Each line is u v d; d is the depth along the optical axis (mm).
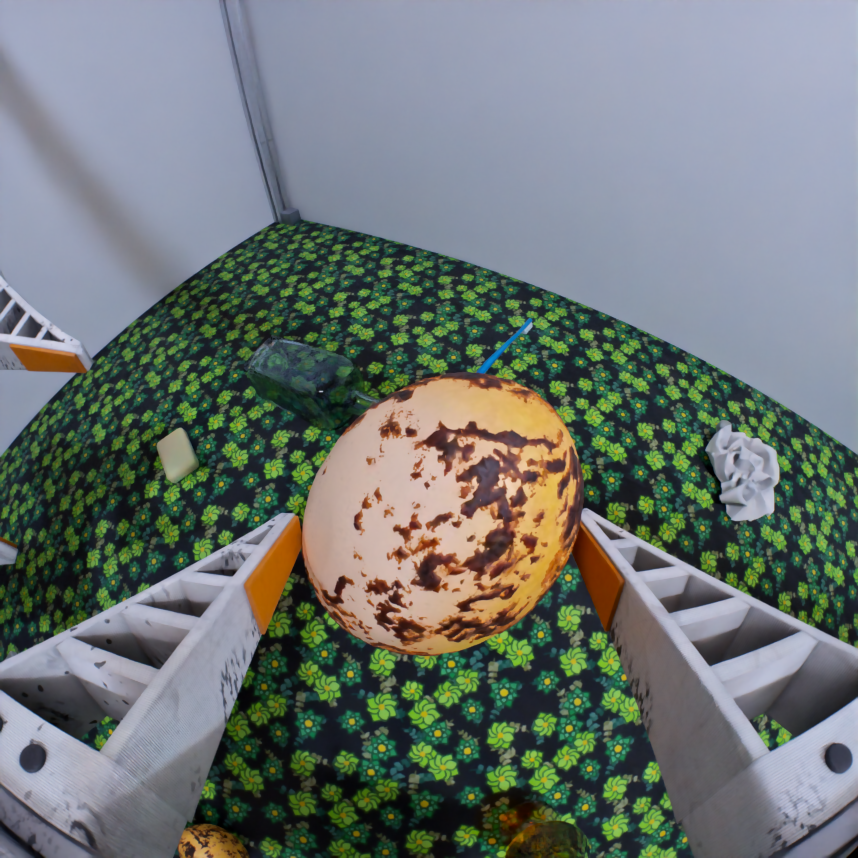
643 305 592
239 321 690
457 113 520
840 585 323
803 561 358
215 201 770
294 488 478
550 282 680
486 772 280
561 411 530
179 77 508
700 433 495
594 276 614
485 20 367
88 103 391
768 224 359
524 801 257
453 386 77
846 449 449
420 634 71
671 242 482
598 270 601
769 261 392
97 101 404
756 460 416
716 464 460
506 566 64
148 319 733
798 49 167
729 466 425
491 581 65
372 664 353
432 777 280
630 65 324
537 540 65
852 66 129
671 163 396
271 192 864
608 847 209
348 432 88
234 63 575
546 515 65
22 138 322
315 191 837
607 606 67
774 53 193
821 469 435
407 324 651
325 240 855
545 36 350
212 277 805
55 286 531
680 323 567
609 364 581
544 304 672
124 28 341
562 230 587
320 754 294
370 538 69
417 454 68
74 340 87
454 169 611
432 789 272
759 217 362
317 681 342
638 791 243
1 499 466
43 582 384
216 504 467
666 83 316
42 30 216
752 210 363
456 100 501
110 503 467
